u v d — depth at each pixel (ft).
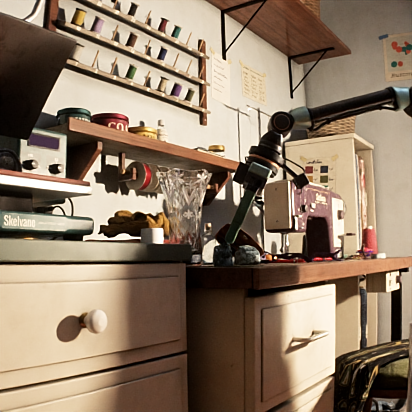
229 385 2.726
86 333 2.156
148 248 2.522
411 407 3.463
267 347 2.750
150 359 2.565
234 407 2.696
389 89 3.112
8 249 1.865
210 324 2.830
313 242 5.717
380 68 7.816
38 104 2.908
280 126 3.063
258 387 2.676
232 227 2.982
